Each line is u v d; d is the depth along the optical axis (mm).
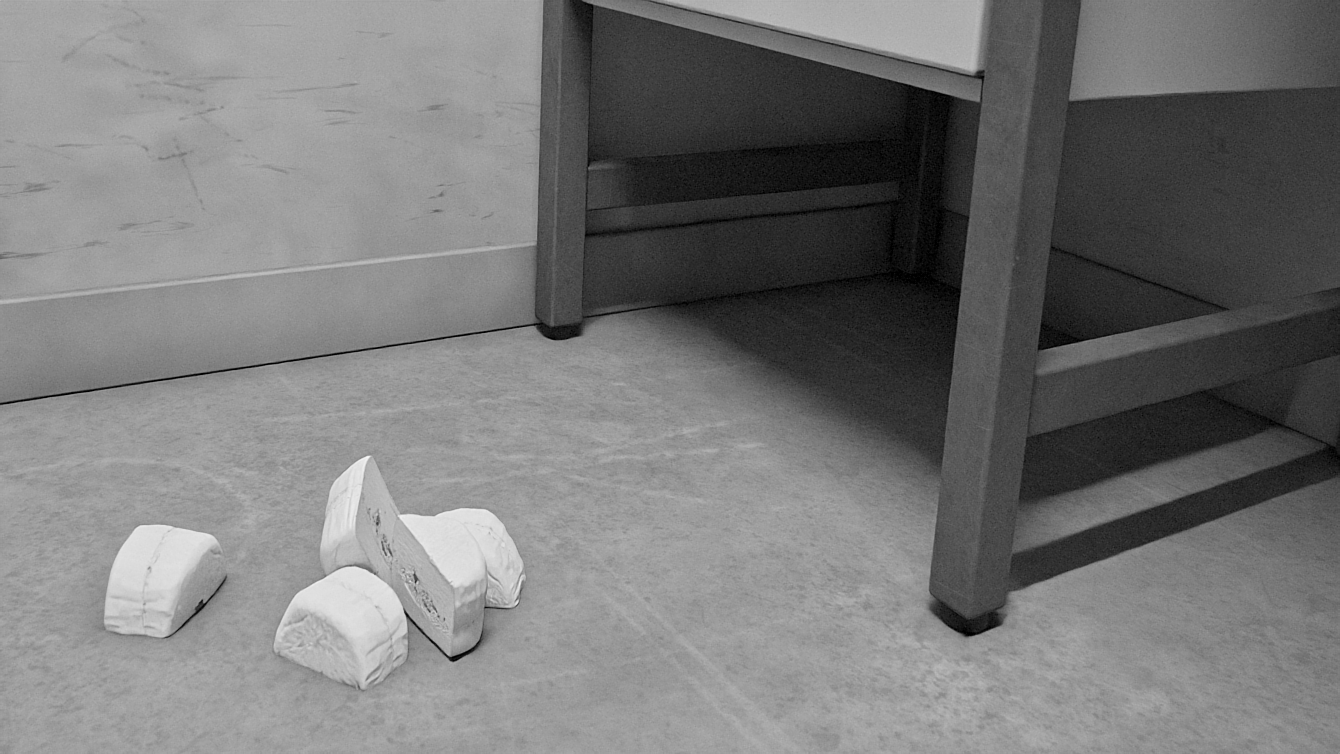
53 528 909
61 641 784
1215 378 959
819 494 1045
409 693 760
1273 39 970
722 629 848
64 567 863
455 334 1323
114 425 1073
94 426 1068
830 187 1503
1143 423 1237
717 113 1459
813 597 894
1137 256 1393
